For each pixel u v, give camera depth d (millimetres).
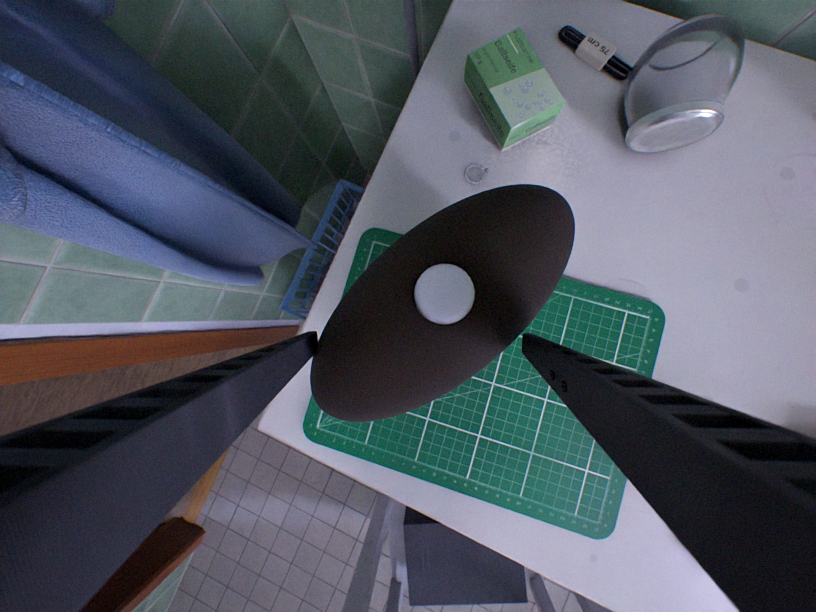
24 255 345
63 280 389
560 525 237
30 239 344
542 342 103
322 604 1055
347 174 1006
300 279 939
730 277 246
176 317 584
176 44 399
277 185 595
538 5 276
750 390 238
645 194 256
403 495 250
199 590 1088
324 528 1075
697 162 255
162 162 315
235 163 462
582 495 237
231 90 498
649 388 63
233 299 721
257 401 78
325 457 257
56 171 297
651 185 256
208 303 649
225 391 65
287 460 1103
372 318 93
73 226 316
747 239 247
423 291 83
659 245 252
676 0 309
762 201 249
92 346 450
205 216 440
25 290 358
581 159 262
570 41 266
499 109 238
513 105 237
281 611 1063
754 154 252
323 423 256
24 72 210
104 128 254
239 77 502
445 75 277
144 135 306
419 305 84
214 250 519
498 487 242
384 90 639
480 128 270
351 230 271
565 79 268
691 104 199
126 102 321
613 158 260
